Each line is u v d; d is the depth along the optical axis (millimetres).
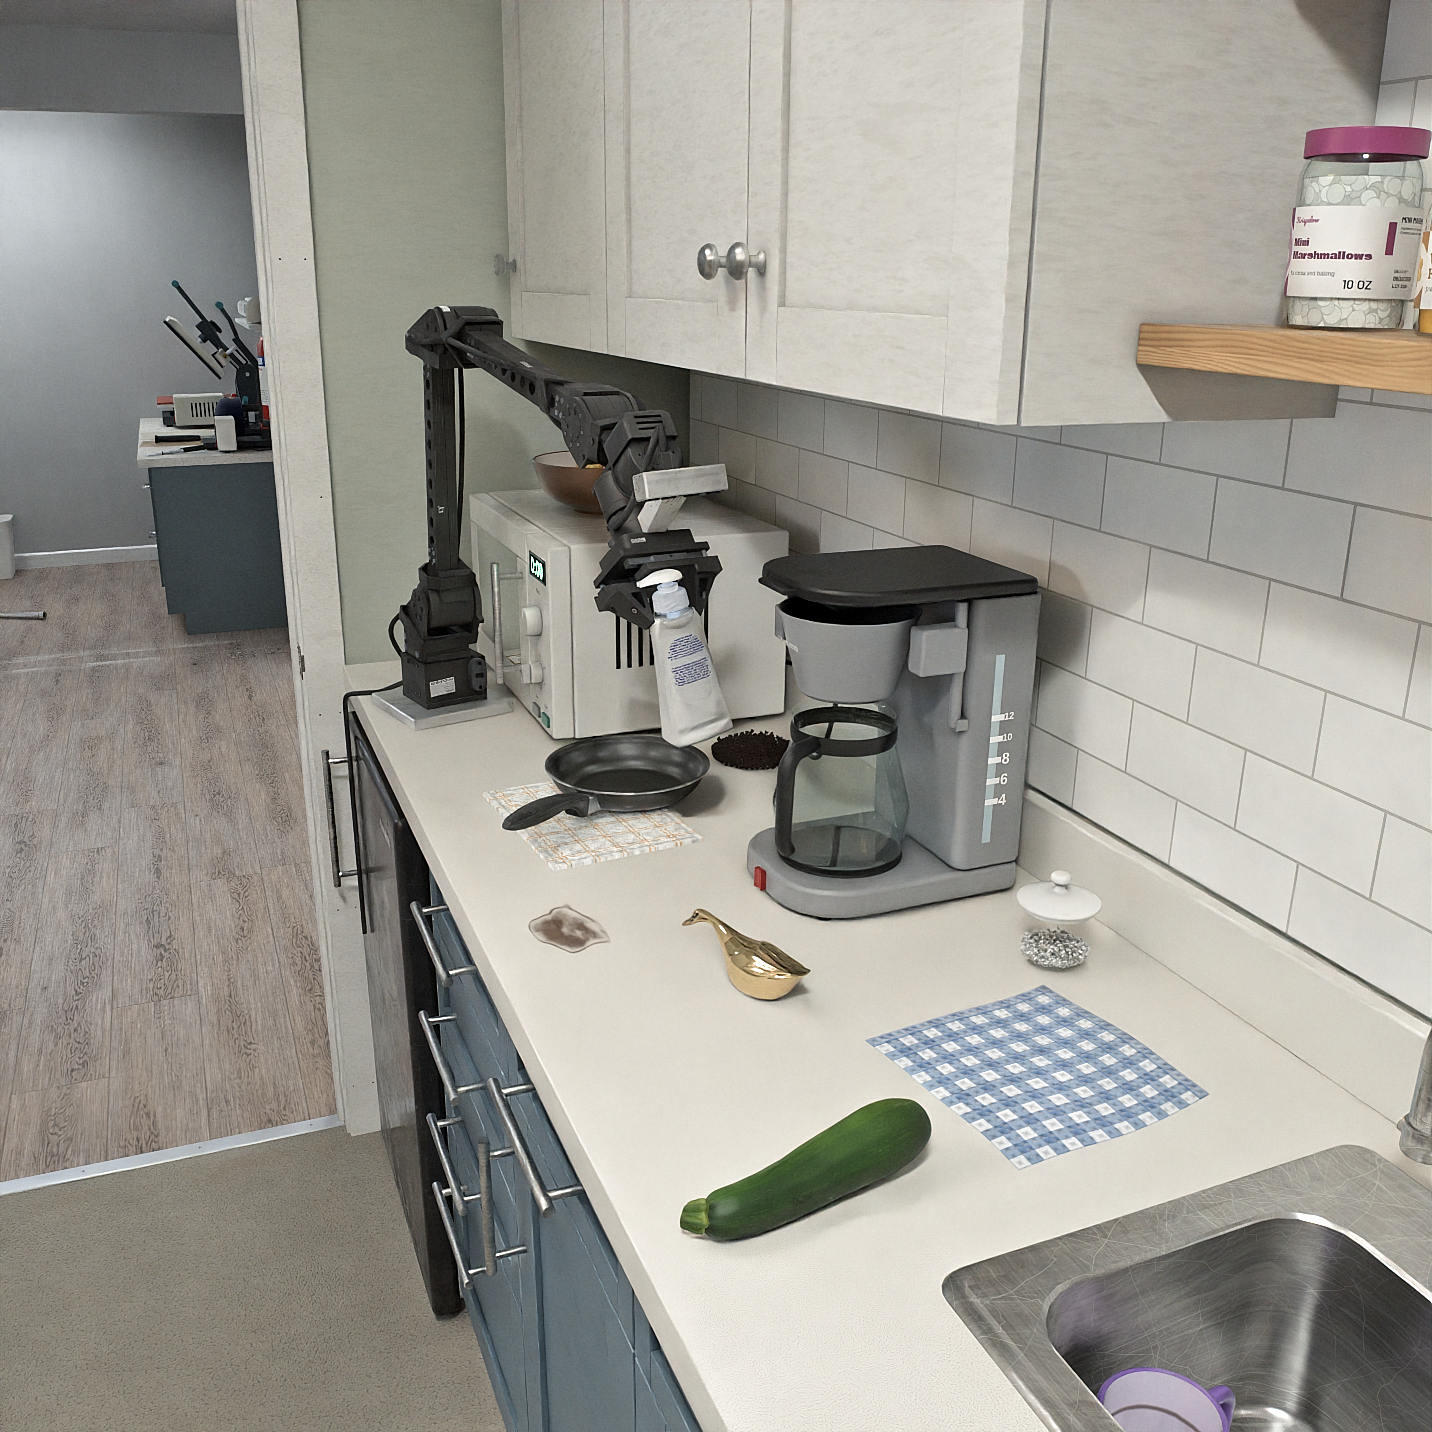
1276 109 914
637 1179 946
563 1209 1204
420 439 2132
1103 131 867
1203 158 902
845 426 1761
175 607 5753
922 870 1361
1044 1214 913
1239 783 1160
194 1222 2212
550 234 1864
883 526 1698
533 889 1392
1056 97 846
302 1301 2044
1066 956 1231
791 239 1173
